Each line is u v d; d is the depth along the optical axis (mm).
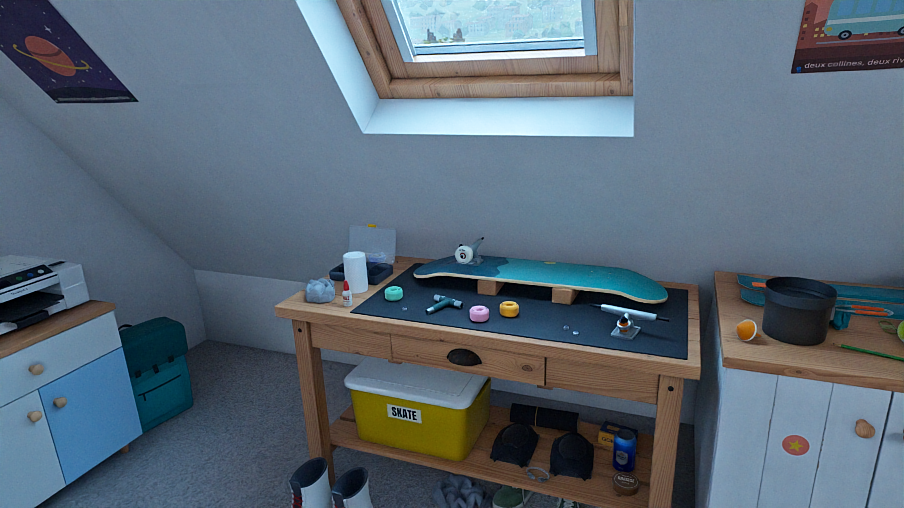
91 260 2525
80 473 2025
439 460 1847
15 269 1932
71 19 1690
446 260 1927
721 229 1682
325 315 1688
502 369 1571
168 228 2719
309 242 2450
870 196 1435
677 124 1410
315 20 1489
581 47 1553
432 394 1788
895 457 1236
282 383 2716
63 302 2002
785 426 1300
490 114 1662
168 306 2931
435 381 1855
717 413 1399
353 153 1854
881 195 1424
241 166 2099
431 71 1722
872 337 1358
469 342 1536
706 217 1657
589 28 1467
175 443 2304
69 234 2424
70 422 1974
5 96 2139
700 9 1158
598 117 1547
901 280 1657
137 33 1663
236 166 2108
